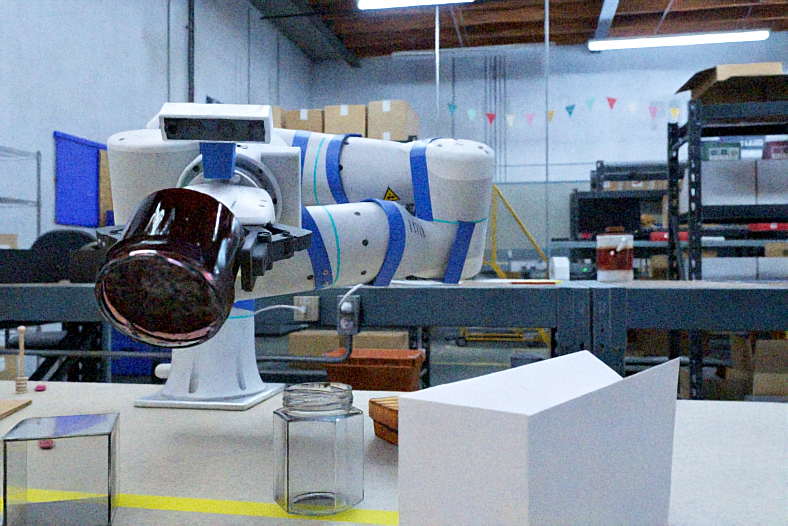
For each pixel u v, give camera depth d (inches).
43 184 212.64
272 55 402.24
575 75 442.45
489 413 13.03
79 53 229.89
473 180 35.09
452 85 457.46
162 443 31.86
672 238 167.90
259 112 22.63
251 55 371.90
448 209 35.55
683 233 211.61
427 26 397.17
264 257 19.10
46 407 40.17
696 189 144.42
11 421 36.52
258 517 22.39
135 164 27.51
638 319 67.01
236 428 34.79
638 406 17.57
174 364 41.36
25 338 138.08
